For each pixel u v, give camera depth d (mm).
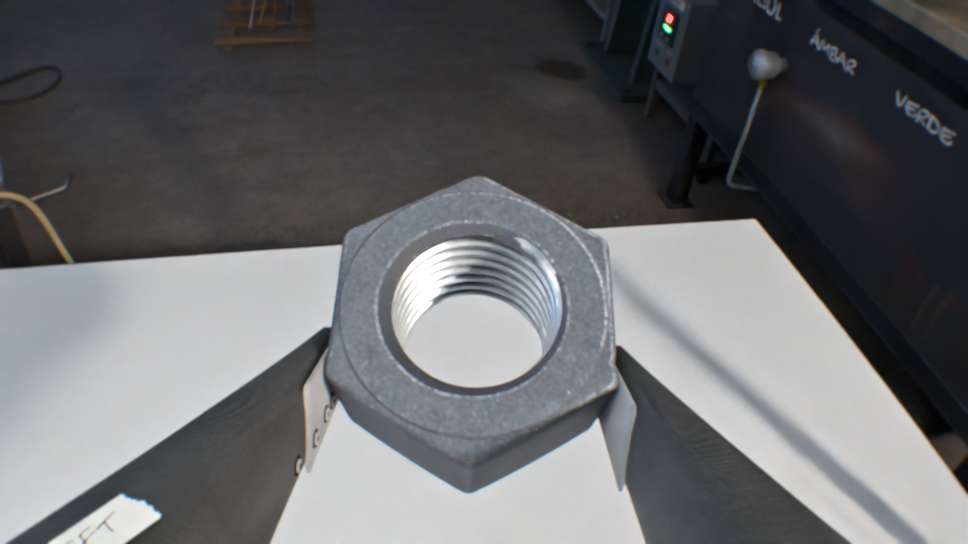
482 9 3285
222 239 1806
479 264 152
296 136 2237
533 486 408
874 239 1275
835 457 439
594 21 3289
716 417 459
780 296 562
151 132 2196
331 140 2234
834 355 513
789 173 1518
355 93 2502
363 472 406
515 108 2507
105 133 2173
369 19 3076
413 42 2906
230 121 2283
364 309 131
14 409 413
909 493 420
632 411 118
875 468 434
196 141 2171
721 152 2391
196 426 96
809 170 1449
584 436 439
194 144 2156
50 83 2420
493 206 142
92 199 1896
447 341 493
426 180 2096
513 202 143
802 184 1477
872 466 435
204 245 1781
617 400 128
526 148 2292
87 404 423
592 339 129
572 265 136
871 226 1281
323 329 142
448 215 141
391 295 134
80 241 1753
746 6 1617
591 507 400
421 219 141
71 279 508
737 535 80
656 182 2198
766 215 2109
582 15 3340
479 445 120
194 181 2000
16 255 1130
